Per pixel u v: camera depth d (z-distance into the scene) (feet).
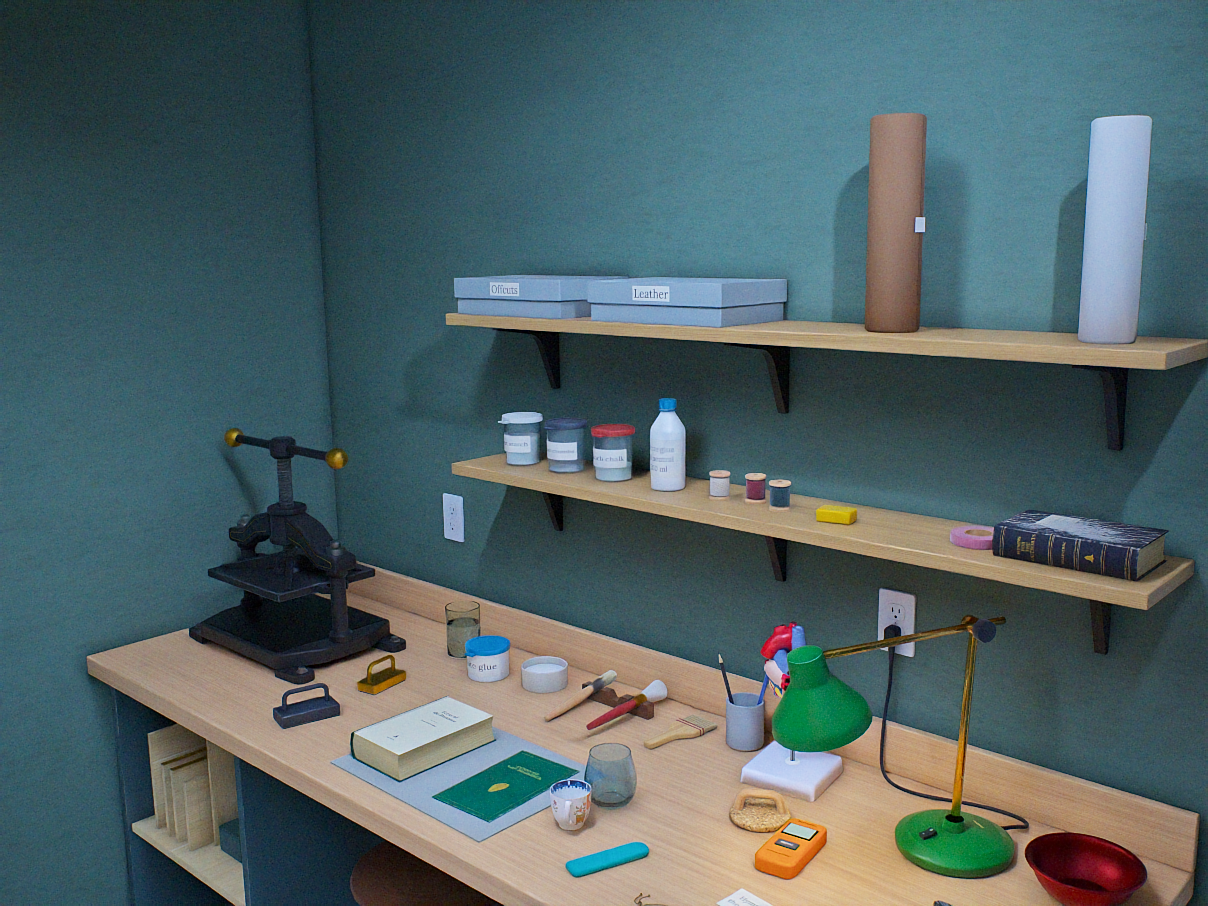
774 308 6.647
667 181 7.206
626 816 6.151
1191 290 5.251
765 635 7.206
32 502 8.296
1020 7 5.584
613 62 7.361
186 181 8.887
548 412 8.241
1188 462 5.368
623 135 7.393
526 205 8.085
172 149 8.774
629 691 7.845
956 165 5.919
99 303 8.493
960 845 5.624
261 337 9.525
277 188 9.479
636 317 6.681
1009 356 5.170
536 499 8.463
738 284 6.332
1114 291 5.010
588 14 7.444
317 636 8.495
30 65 7.950
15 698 8.364
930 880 5.503
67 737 8.685
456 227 8.623
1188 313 5.274
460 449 8.974
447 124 8.522
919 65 5.975
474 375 8.731
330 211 9.678
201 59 8.865
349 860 8.297
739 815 6.053
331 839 8.154
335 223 9.655
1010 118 5.695
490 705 7.640
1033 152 5.643
